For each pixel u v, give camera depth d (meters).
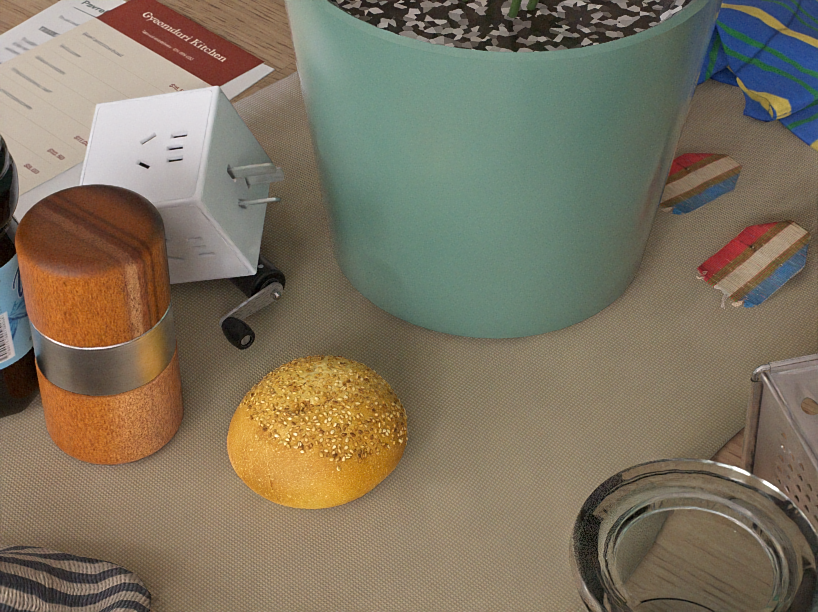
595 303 0.842
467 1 0.804
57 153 0.945
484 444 0.791
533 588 0.728
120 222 0.726
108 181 0.813
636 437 0.795
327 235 0.896
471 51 0.717
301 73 0.798
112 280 0.710
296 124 0.965
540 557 0.741
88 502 0.762
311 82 0.786
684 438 0.795
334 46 0.747
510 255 0.795
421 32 0.785
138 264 0.714
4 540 0.746
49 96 0.983
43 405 0.775
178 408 0.783
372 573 0.735
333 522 0.756
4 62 1.006
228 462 0.781
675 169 0.940
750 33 0.997
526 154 0.751
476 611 0.720
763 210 0.917
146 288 0.724
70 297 0.713
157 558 0.740
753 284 0.869
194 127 0.812
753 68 0.987
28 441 0.787
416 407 0.808
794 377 0.729
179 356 0.829
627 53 0.727
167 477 0.774
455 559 0.741
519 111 0.733
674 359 0.833
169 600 0.724
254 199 0.844
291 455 0.747
